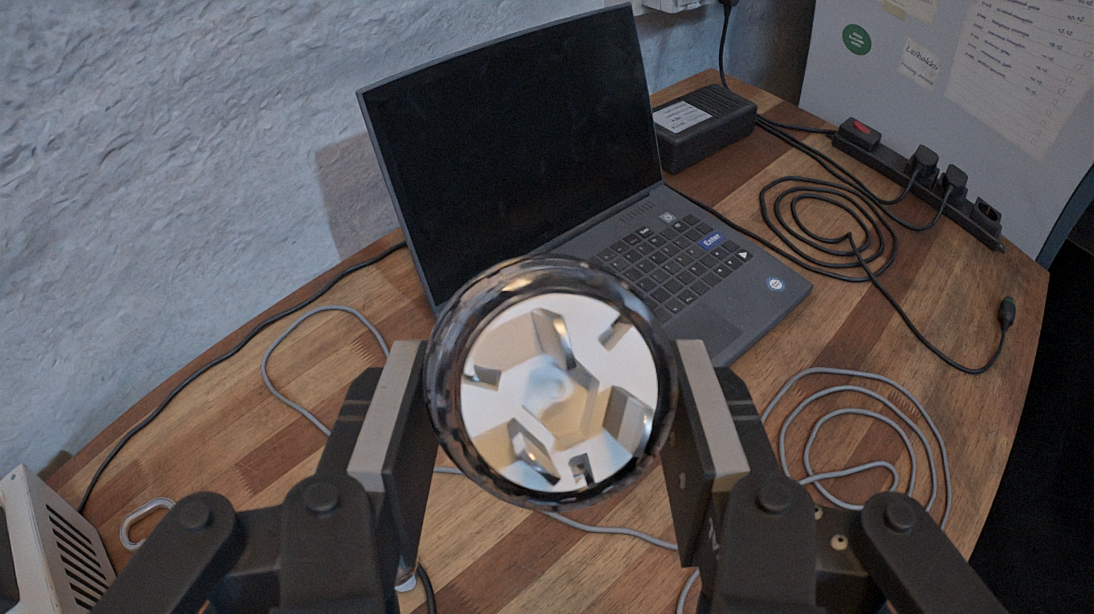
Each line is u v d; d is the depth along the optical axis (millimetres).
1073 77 544
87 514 438
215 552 65
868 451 477
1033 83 588
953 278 619
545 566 430
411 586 414
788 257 638
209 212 556
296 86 535
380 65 597
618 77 610
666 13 899
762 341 565
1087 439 1303
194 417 522
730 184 735
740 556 66
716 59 1116
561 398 96
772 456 88
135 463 483
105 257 475
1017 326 563
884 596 68
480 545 443
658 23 904
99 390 548
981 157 737
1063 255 1915
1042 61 563
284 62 498
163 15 350
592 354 90
